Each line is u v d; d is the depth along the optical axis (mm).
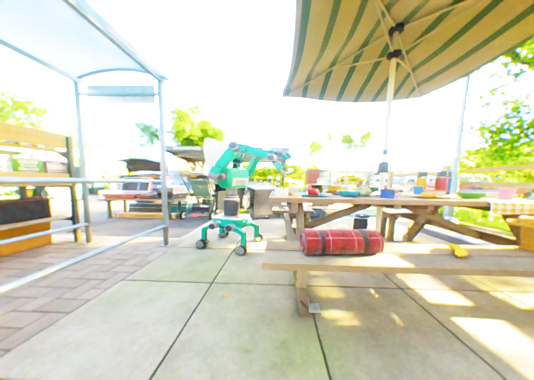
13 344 720
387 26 1339
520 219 930
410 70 1727
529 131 4078
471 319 891
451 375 628
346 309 948
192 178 3265
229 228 1654
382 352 710
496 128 3870
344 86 1928
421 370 644
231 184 1655
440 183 1626
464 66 1496
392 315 910
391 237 2084
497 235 1285
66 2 933
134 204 3541
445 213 3253
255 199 3067
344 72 1780
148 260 1487
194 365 648
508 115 3840
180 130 18402
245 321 855
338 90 1986
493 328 837
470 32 1251
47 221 1682
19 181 767
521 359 690
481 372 640
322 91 2034
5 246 1528
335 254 814
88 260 1470
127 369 631
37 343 725
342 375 623
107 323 831
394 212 2030
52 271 891
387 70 1720
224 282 1183
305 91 2076
